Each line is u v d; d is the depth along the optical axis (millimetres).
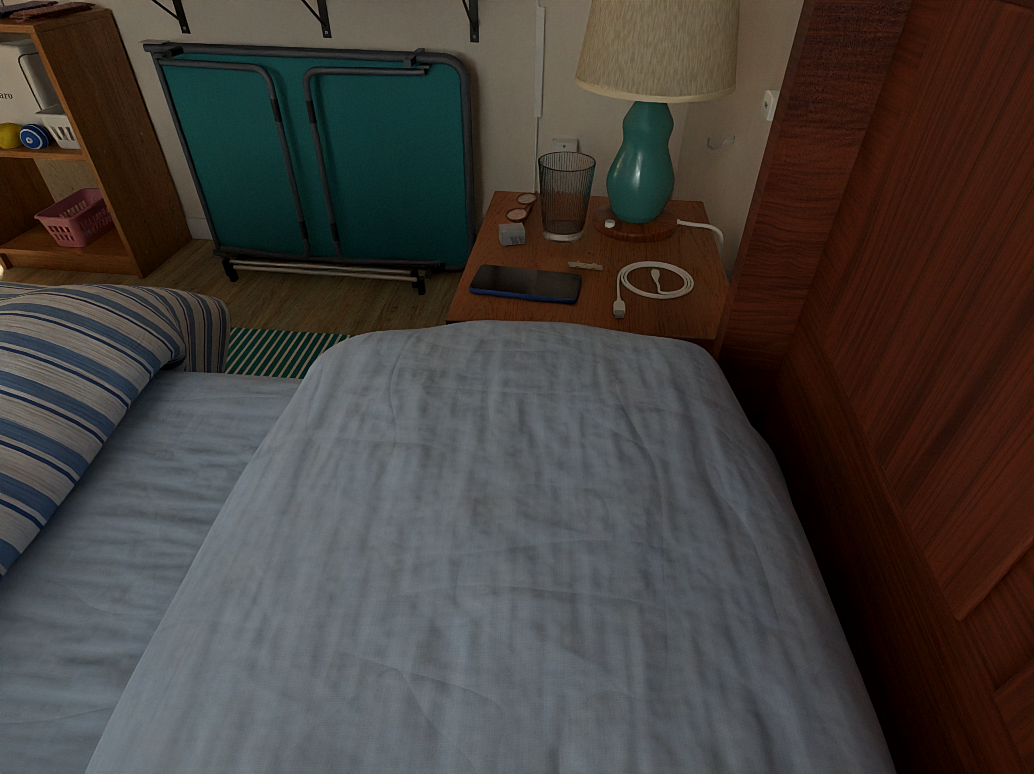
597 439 446
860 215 511
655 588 352
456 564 359
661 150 910
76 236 1930
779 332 650
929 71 413
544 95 1757
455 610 337
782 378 668
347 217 1942
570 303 814
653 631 331
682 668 317
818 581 401
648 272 887
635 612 339
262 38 1748
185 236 2149
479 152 1884
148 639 462
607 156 1846
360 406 490
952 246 372
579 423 460
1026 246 310
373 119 1736
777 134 531
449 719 295
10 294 726
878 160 488
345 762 282
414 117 1719
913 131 427
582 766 280
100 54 1717
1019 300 312
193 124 1807
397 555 367
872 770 303
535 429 454
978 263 346
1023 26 325
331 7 1677
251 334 1707
